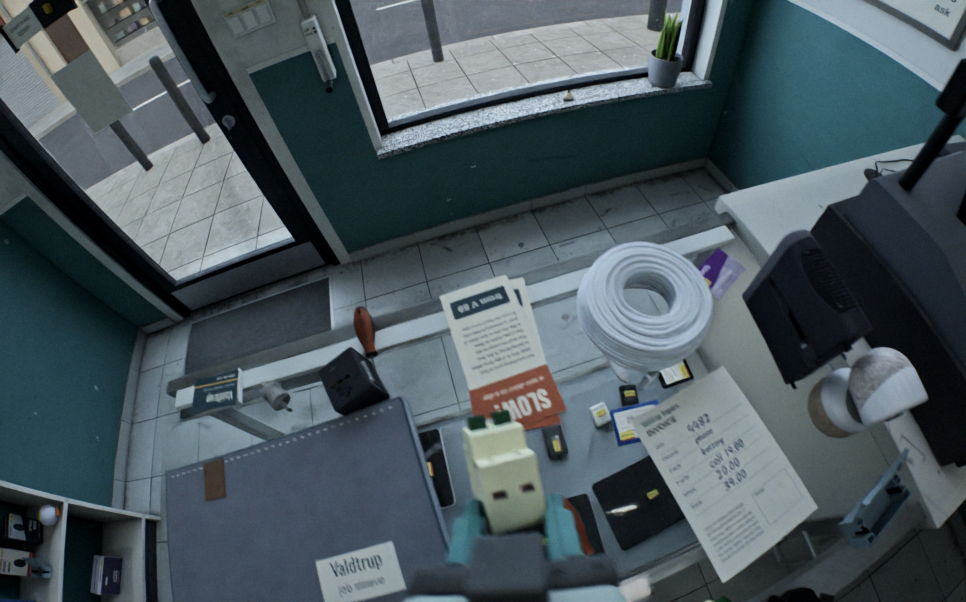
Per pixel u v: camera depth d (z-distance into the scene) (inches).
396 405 17.00
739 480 14.20
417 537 13.73
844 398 13.01
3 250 39.02
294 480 15.43
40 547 29.39
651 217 71.79
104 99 36.49
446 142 59.10
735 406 16.04
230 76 40.98
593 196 76.62
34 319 43.45
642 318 17.15
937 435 12.04
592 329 17.74
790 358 15.29
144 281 61.34
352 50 46.56
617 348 16.84
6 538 25.27
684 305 17.12
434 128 57.75
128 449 56.34
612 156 70.45
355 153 55.97
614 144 68.10
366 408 17.06
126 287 60.13
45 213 42.40
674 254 18.70
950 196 12.70
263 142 49.99
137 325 68.72
